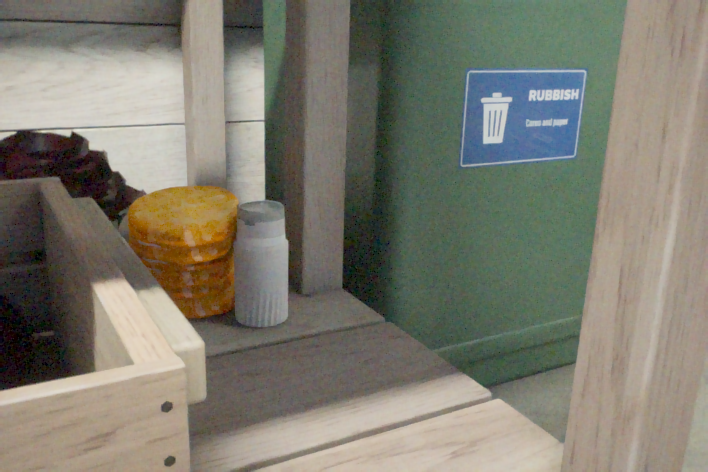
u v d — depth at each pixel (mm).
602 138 715
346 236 677
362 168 634
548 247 720
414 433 401
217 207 538
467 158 634
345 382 456
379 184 614
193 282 535
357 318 556
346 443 399
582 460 331
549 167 689
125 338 239
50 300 481
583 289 766
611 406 312
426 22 574
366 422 411
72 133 686
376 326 541
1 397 198
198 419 408
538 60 644
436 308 667
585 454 329
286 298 543
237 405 424
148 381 216
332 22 544
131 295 276
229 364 474
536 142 670
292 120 575
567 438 338
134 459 221
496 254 686
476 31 601
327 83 556
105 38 799
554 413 693
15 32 753
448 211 641
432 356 495
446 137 617
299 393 440
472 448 389
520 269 709
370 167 621
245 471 370
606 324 309
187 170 867
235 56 879
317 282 604
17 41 756
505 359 735
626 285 296
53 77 784
